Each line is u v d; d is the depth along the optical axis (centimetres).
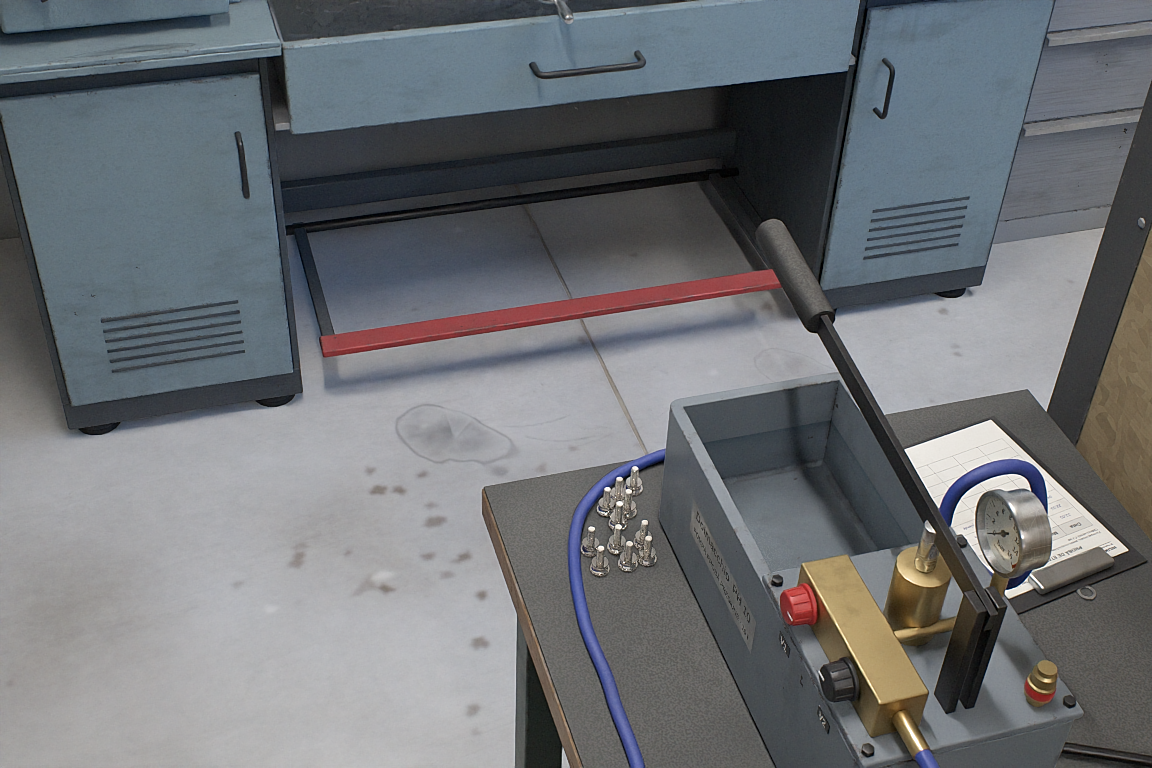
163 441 267.7
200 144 234.9
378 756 217.3
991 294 312.6
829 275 292.8
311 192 299.3
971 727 107.2
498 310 278.5
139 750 216.5
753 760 123.2
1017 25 267.5
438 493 260.1
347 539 250.7
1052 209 325.6
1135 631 135.8
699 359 291.9
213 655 230.5
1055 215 327.1
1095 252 326.4
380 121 238.8
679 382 286.2
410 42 231.5
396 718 222.7
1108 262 149.0
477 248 318.3
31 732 218.2
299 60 228.0
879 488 133.8
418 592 242.2
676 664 130.8
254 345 262.6
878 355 295.1
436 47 233.4
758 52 251.7
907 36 261.9
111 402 263.3
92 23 222.8
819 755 112.2
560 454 269.1
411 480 262.4
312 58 228.4
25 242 238.5
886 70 265.2
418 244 318.6
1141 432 148.6
